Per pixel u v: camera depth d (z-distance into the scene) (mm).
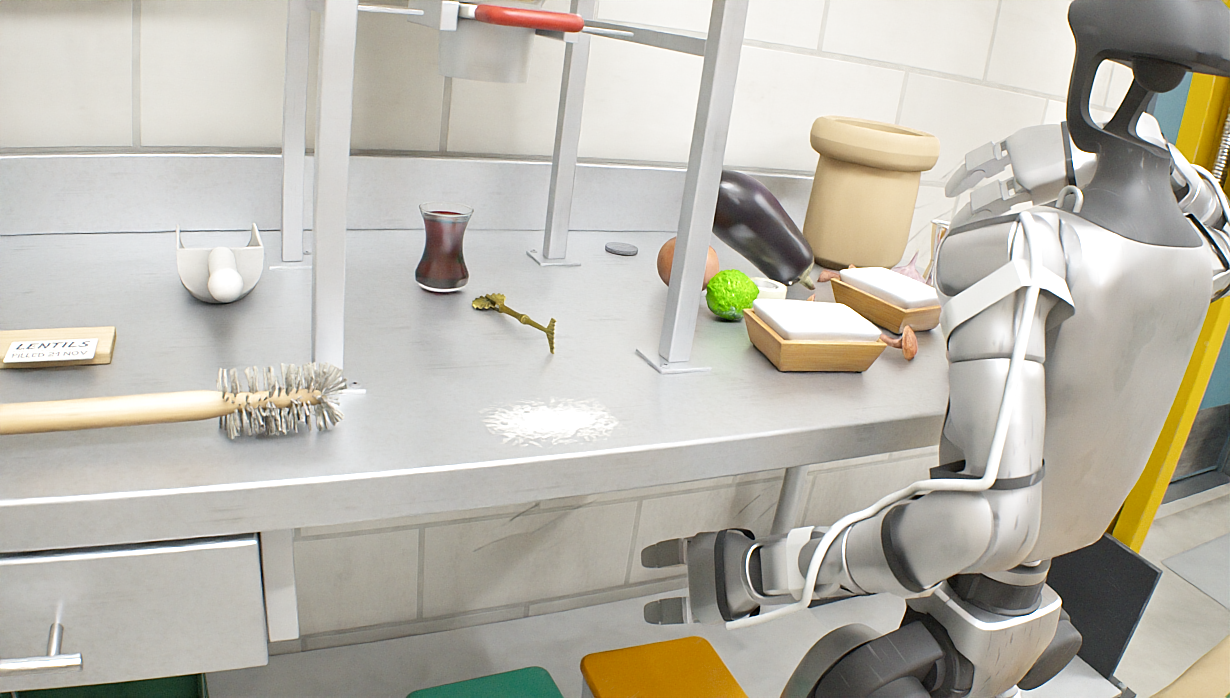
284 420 612
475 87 1154
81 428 546
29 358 636
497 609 1523
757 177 1374
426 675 1339
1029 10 1513
